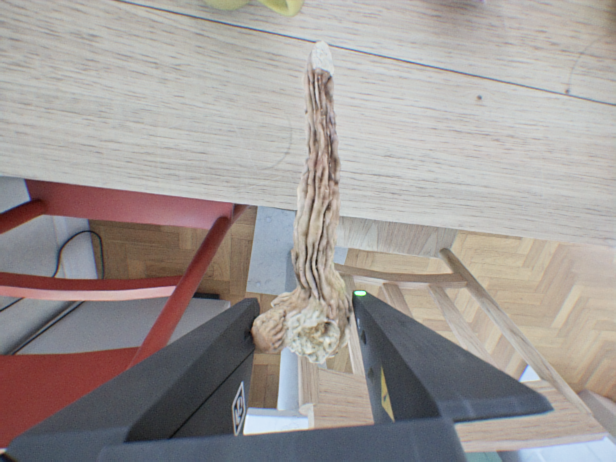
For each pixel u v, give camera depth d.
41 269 0.843
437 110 0.261
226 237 1.077
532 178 0.298
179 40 0.222
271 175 0.269
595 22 0.247
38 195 0.529
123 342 0.831
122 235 1.033
